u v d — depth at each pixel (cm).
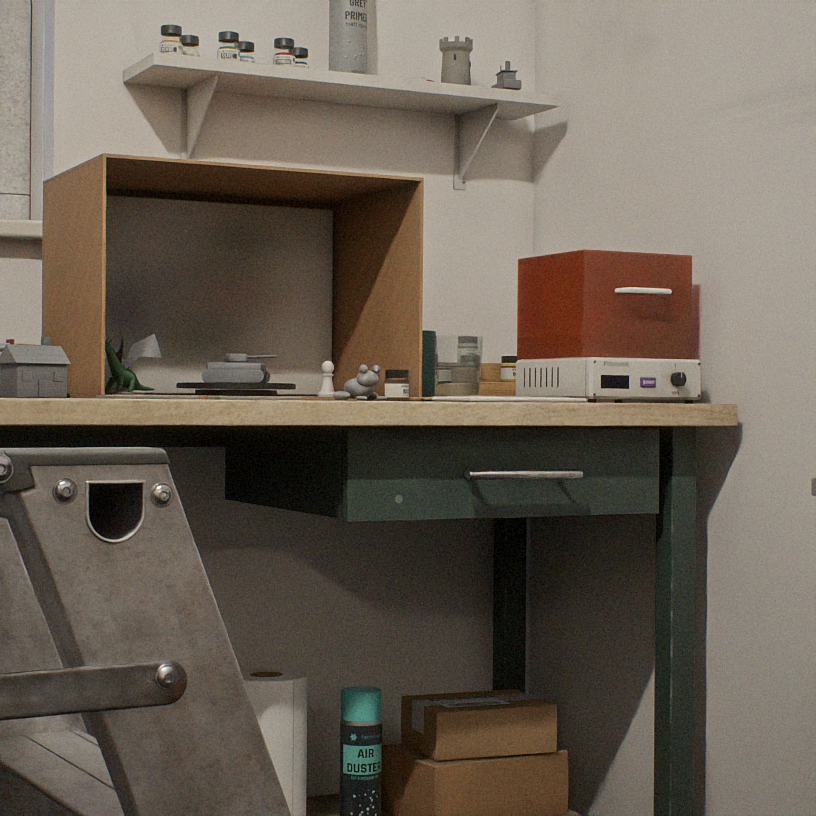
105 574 94.1
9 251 234.1
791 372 213.4
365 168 258.7
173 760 96.3
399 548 261.7
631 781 245.5
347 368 241.4
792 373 213.2
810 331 210.1
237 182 223.6
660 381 221.5
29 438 228.9
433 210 264.1
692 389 223.8
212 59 231.6
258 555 251.1
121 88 241.2
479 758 234.3
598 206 254.6
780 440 215.3
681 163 235.3
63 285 217.5
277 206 241.3
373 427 252.3
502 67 269.5
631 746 245.6
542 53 270.1
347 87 243.0
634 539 245.2
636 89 245.6
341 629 257.3
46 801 132.8
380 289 231.4
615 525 249.8
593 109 256.1
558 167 265.3
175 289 234.4
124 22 241.4
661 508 223.4
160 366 233.5
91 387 205.0
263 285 240.3
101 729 94.9
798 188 212.4
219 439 241.3
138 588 95.1
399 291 226.0
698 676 230.9
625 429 217.8
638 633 244.1
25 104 248.0
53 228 222.4
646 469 219.3
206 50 247.0
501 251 269.7
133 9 242.0
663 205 239.2
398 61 261.1
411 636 262.8
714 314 228.1
